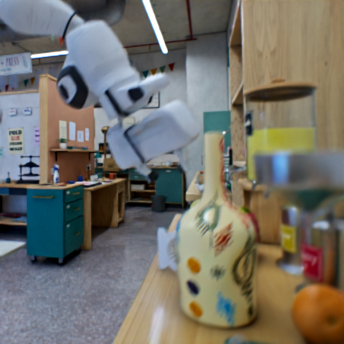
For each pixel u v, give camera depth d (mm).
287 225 578
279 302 446
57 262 3131
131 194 6806
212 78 6033
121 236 4125
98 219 4708
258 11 1085
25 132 4651
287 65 1053
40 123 3723
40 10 612
